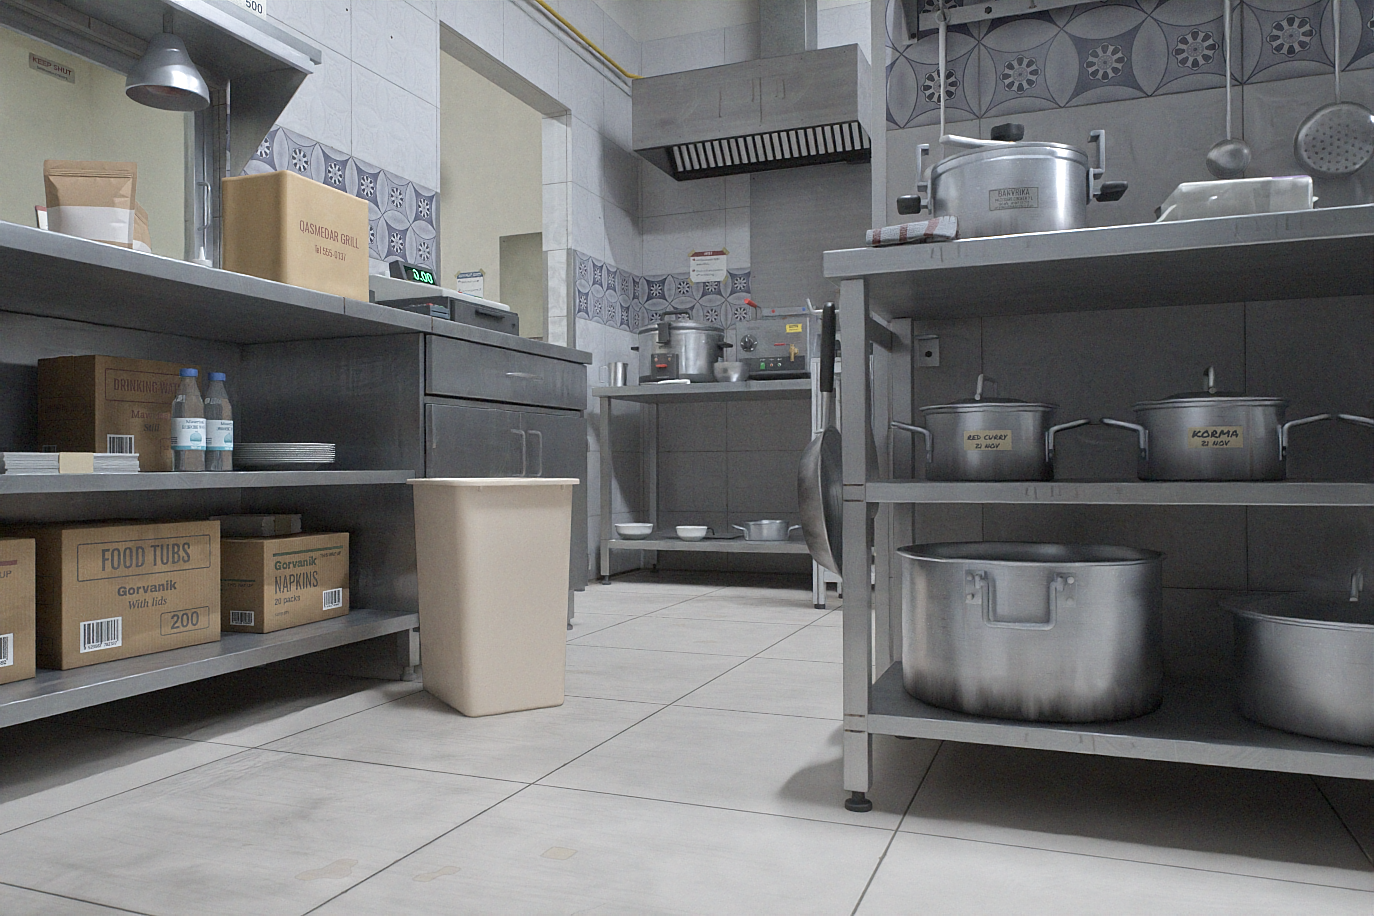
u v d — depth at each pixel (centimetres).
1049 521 193.4
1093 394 190.5
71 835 146.6
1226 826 147.5
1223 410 145.3
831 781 169.6
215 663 192.5
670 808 156.7
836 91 425.9
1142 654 150.8
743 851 139.0
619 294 499.7
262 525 234.9
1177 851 138.1
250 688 244.1
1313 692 138.5
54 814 155.5
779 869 132.7
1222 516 182.4
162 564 198.8
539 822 150.8
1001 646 149.8
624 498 503.2
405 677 251.5
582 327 462.7
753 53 498.9
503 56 401.6
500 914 119.8
